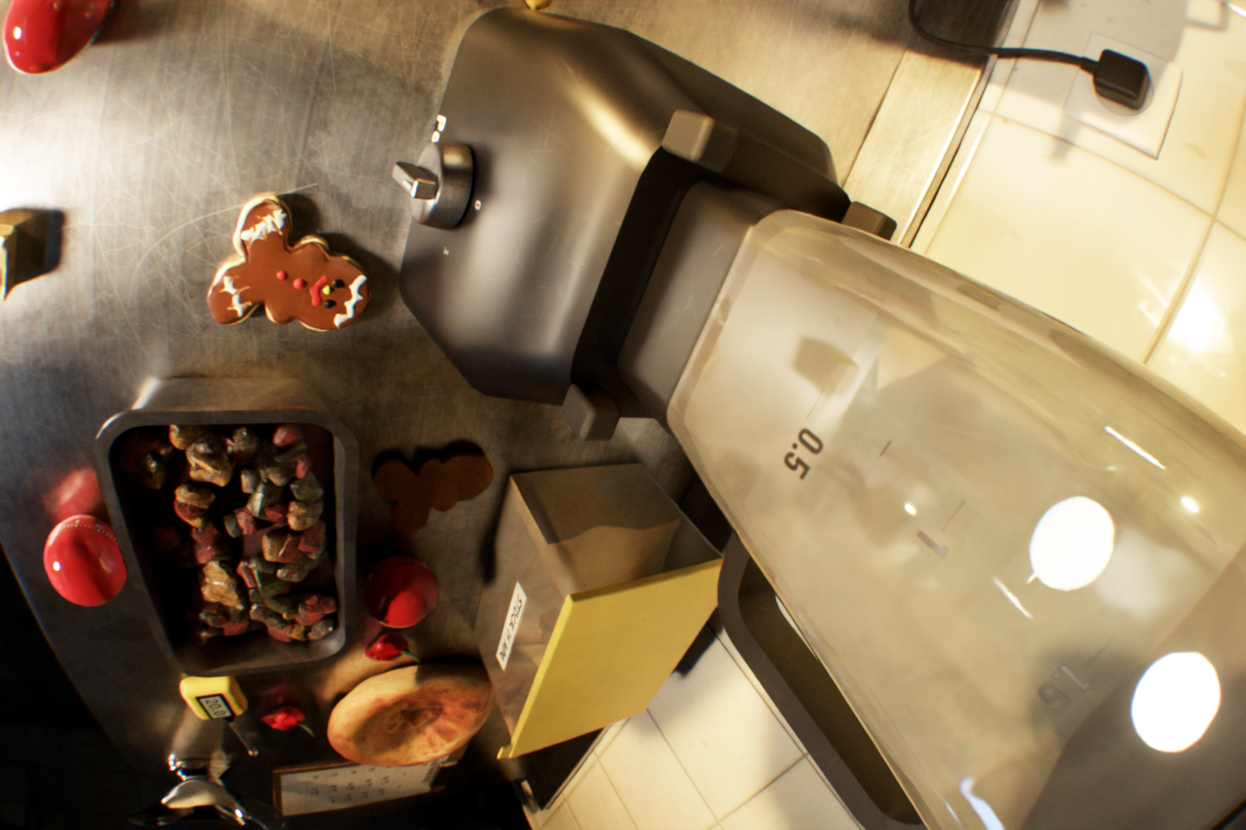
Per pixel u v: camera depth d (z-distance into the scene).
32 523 0.254
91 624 0.323
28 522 0.251
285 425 0.298
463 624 0.578
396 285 0.326
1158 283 0.265
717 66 0.335
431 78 0.260
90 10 0.113
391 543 0.454
